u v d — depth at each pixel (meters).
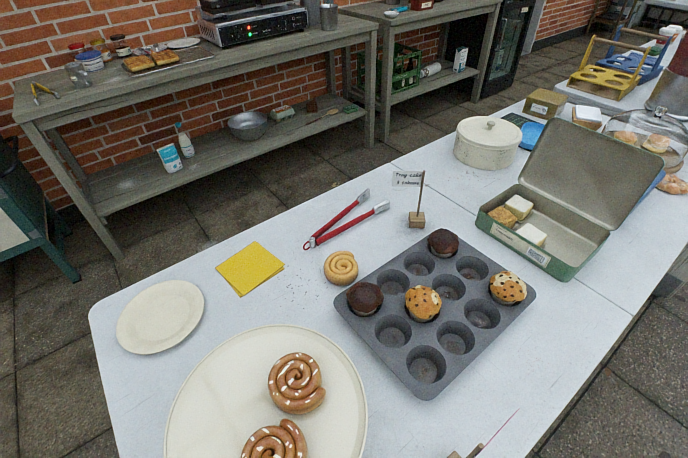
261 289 0.755
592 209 0.804
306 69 2.493
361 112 2.389
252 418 0.461
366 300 0.640
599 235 0.794
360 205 0.955
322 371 0.507
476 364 0.613
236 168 2.472
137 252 1.885
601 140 0.763
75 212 2.053
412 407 0.564
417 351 0.617
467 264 0.771
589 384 1.280
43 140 1.347
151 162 2.011
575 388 0.573
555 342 0.637
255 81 2.314
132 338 0.664
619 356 1.349
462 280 0.713
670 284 1.445
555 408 0.551
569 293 0.716
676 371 1.288
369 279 0.725
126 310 0.707
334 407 0.469
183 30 1.889
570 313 0.680
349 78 2.689
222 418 0.462
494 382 0.588
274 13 1.759
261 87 2.364
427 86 2.700
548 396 0.566
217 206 2.165
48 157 1.389
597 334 0.644
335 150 2.602
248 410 0.469
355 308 0.647
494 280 0.674
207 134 2.239
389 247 0.834
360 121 2.943
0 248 1.413
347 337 0.663
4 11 1.413
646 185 0.714
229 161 1.980
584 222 0.811
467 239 0.844
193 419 0.462
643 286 0.719
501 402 0.563
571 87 1.517
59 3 1.514
